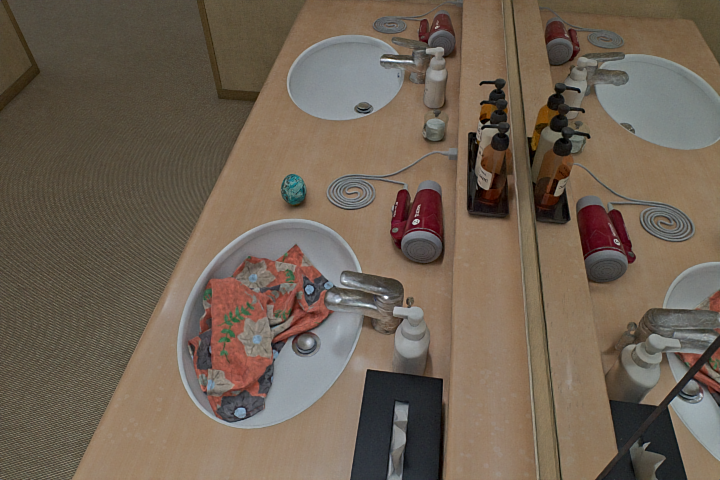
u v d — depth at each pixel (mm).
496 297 986
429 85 1528
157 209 2309
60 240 2189
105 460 892
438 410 872
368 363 1013
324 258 1303
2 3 2754
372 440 839
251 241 1265
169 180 2436
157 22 3473
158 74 3046
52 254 2138
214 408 1052
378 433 846
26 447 1619
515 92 1352
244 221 1266
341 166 1400
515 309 968
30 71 2987
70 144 2615
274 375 1136
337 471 880
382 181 1360
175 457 895
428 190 1229
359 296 1033
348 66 1929
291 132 1499
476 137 1298
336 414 946
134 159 2537
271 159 1420
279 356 1167
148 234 2211
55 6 3634
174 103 2850
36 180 2438
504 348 914
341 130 1505
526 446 801
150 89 2942
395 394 891
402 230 1180
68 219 2270
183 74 3045
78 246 2167
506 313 962
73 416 1685
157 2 3671
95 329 1901
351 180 1357
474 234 1093
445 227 1251
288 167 1397
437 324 1071
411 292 1125
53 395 1733
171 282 1145
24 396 1730
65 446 1621
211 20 2569
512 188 1186
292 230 1292
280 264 1291
